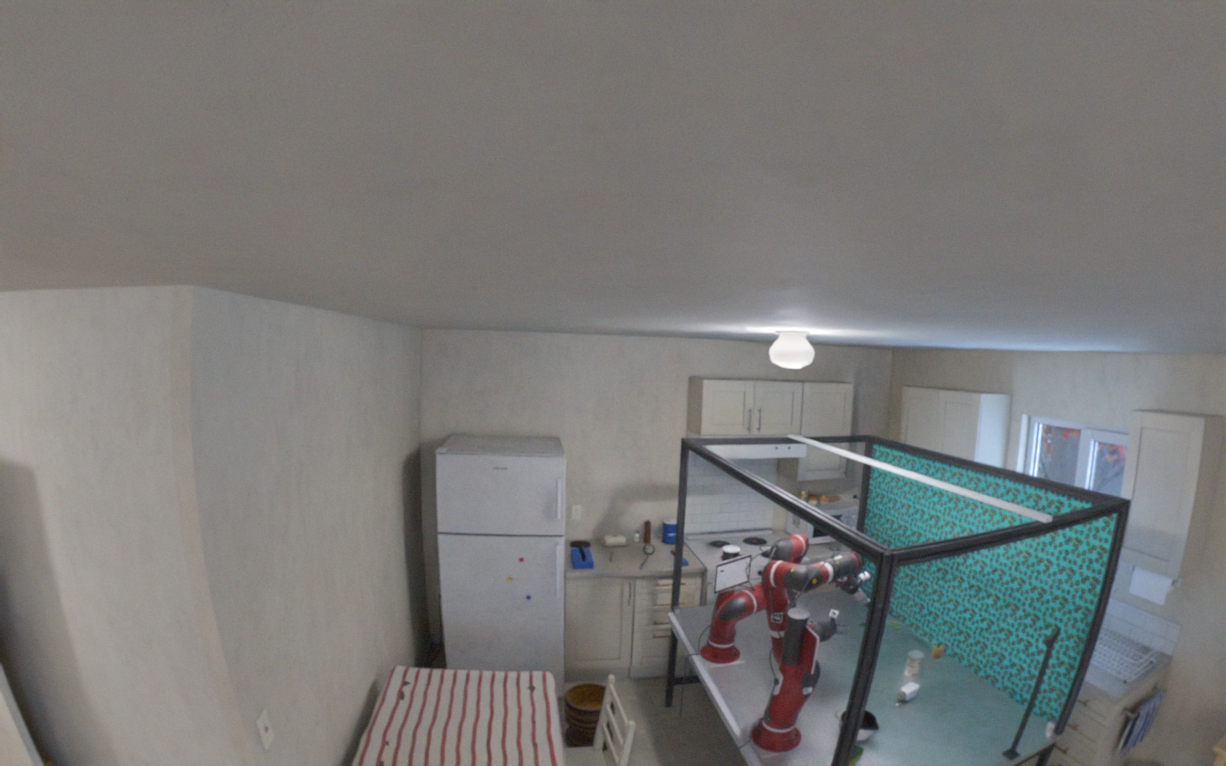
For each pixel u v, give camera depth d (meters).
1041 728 1.500
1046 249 0.407
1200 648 1.293
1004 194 0.291
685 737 2.730
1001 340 1.905
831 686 2.150
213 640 0.934
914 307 1.007
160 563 0.908
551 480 3.031
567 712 2.613
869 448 3.222
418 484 3.535
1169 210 0.235
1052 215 0.310
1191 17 0.080
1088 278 0.497
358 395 2.197
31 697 0.787
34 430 0.826
